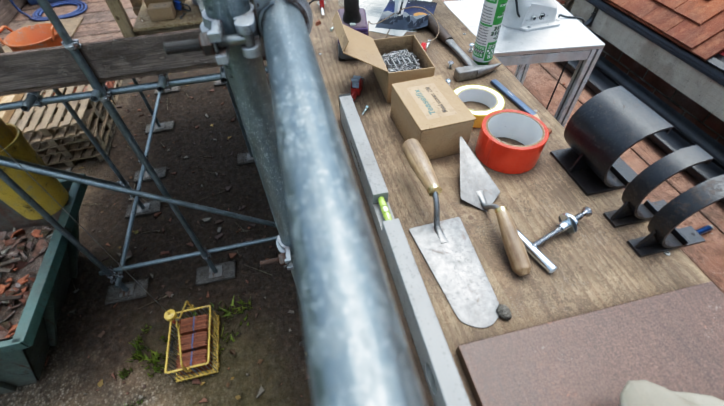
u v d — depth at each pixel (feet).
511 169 2.103
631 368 1.375
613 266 1.722
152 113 19.316
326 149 0.789
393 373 0.495
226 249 13.351
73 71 7.720
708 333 1.452
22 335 8.981
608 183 1.963
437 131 2.065
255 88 1.495
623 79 7.272
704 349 1.413
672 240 1.775
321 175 0.731
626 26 6.708
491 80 2.730
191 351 11.572
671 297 1.553
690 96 5.863
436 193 1.788
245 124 1.636
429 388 1.390
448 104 2.172
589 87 7.185
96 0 10.844
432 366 1.278
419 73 2.483
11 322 11.185
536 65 7.871
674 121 6.429
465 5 4.926
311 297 0.585
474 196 1.980
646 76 7.297
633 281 1.670
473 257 1.761
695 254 4.761
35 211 11.028
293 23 1.196
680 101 6.750
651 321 1.489
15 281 12.092
